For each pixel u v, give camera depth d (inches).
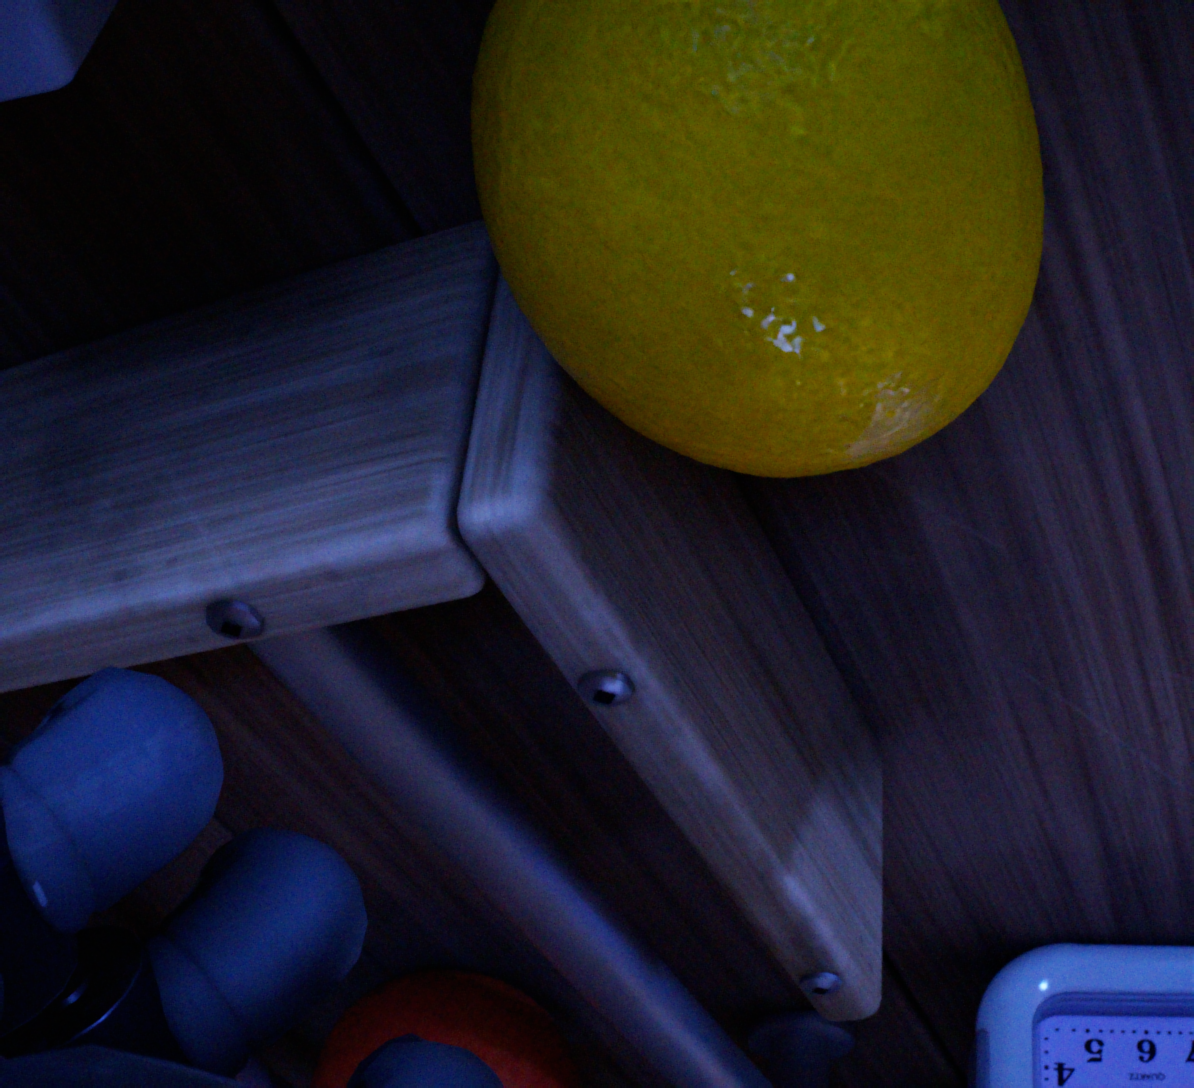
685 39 6.40
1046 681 12.49
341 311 9.50
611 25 6.53
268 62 8.86
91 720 4.54
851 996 11.60
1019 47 8.37
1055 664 12.32
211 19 8.66
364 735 10.58
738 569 10.58
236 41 8.76
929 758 13.39
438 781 11.05
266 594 8.60
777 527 11.43
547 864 12.05
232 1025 4.95
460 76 8.85
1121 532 11.15
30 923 4.31
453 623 12.55
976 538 11.33
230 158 9.39
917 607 11.95
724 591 10.25
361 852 15.31
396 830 14.94
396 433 8.66
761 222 6.55
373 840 15.12
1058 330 9.84
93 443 9.76
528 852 11.85
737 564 10.58
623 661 8.81
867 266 6.68
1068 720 12.85
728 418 7.31
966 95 6.60
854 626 12.17
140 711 4.60
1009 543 11.34
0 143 9.39
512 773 14.05
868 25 6.35
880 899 12.28
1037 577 11.58
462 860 11.69
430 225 9.68
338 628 10.09
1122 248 9.31
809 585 11.86
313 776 14.37
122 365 10.12
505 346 8.72
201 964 4.95
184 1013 4.87
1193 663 12.17
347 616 8.68
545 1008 17.55
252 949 5.00
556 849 12.22
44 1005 4.34
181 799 4.60
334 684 10.23
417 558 8.27
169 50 8.83
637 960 13.16
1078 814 13.87
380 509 8.37
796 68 6.34
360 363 9.13
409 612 12.49
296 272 10.03
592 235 6.81
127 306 10.34
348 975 17.37
